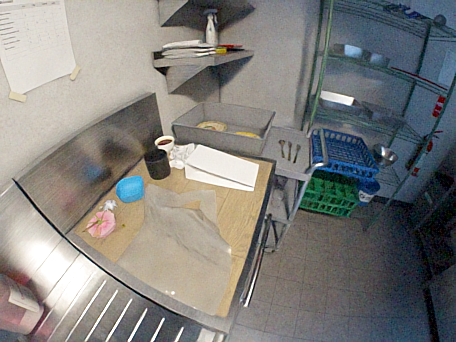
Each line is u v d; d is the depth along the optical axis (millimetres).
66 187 434
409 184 1361
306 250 1310
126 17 501
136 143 713
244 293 1076
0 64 194
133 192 593
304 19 988
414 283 879
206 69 1246
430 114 930
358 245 1282
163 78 836
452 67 632
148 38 649
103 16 415
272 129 1128
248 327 890
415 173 1155
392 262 1087
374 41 872
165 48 661
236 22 1162
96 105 527
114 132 586
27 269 295
